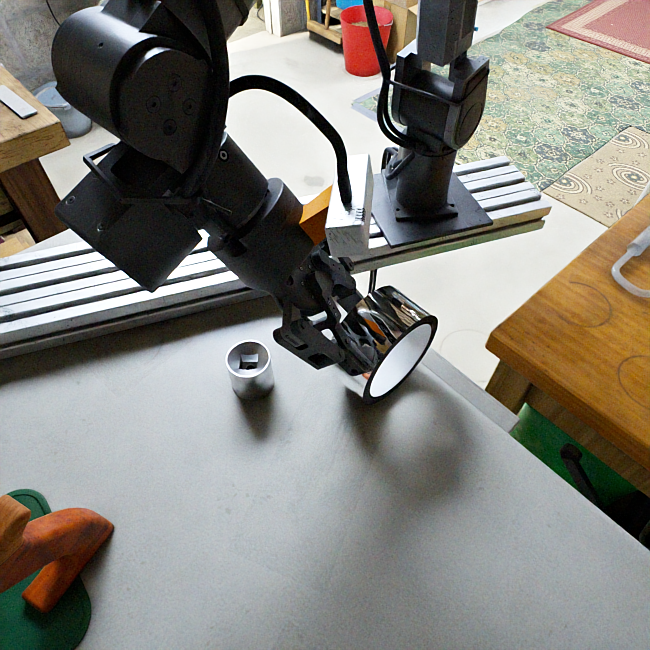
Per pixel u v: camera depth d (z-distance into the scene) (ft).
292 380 1.727
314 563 1.370
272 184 1.196
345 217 1.036
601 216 6.475
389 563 1.371
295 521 1.438
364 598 1.318
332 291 1.494
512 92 8.415
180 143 0.894
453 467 1.538
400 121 1.828
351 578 1.347
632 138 7.578
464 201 2.087
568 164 7.168
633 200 6.676
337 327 1.309
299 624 1.282
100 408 1.658
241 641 1.259
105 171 0.987
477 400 1.749
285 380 1.727
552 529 1.428
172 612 1.297
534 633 1.272
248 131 7.705
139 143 0.833
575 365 1.731
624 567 1.368
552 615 1.297
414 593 1.326
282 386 1.712
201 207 1.061
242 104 8.193
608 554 1.388
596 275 1.994
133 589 1.330
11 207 3.024
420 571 1.359
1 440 1.588
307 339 1.183
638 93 8.398
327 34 9.137
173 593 1.324
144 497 1.478
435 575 1.353
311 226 1.155
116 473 1.523
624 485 2.115
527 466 1.542
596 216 6.475
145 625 1.280
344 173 1.028
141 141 0.834
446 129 1.685
